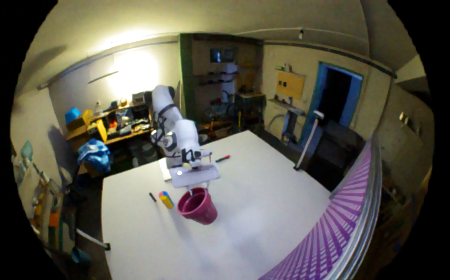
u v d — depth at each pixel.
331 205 0.629
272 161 1.210
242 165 1.177
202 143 2.547
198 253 0.544
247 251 0.556
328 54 1.522
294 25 1.061
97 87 1.675
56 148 1.120
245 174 1.087
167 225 0.683
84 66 1.282
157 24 1.111
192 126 0.529
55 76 0.829
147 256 0.464
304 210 0.744
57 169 1.022
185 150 0.491
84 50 0.829
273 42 2.274
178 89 2.675
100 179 1.814
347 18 0.359
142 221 0.671
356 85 2.001
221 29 1.813
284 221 0.702
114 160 1.866
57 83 0.942
